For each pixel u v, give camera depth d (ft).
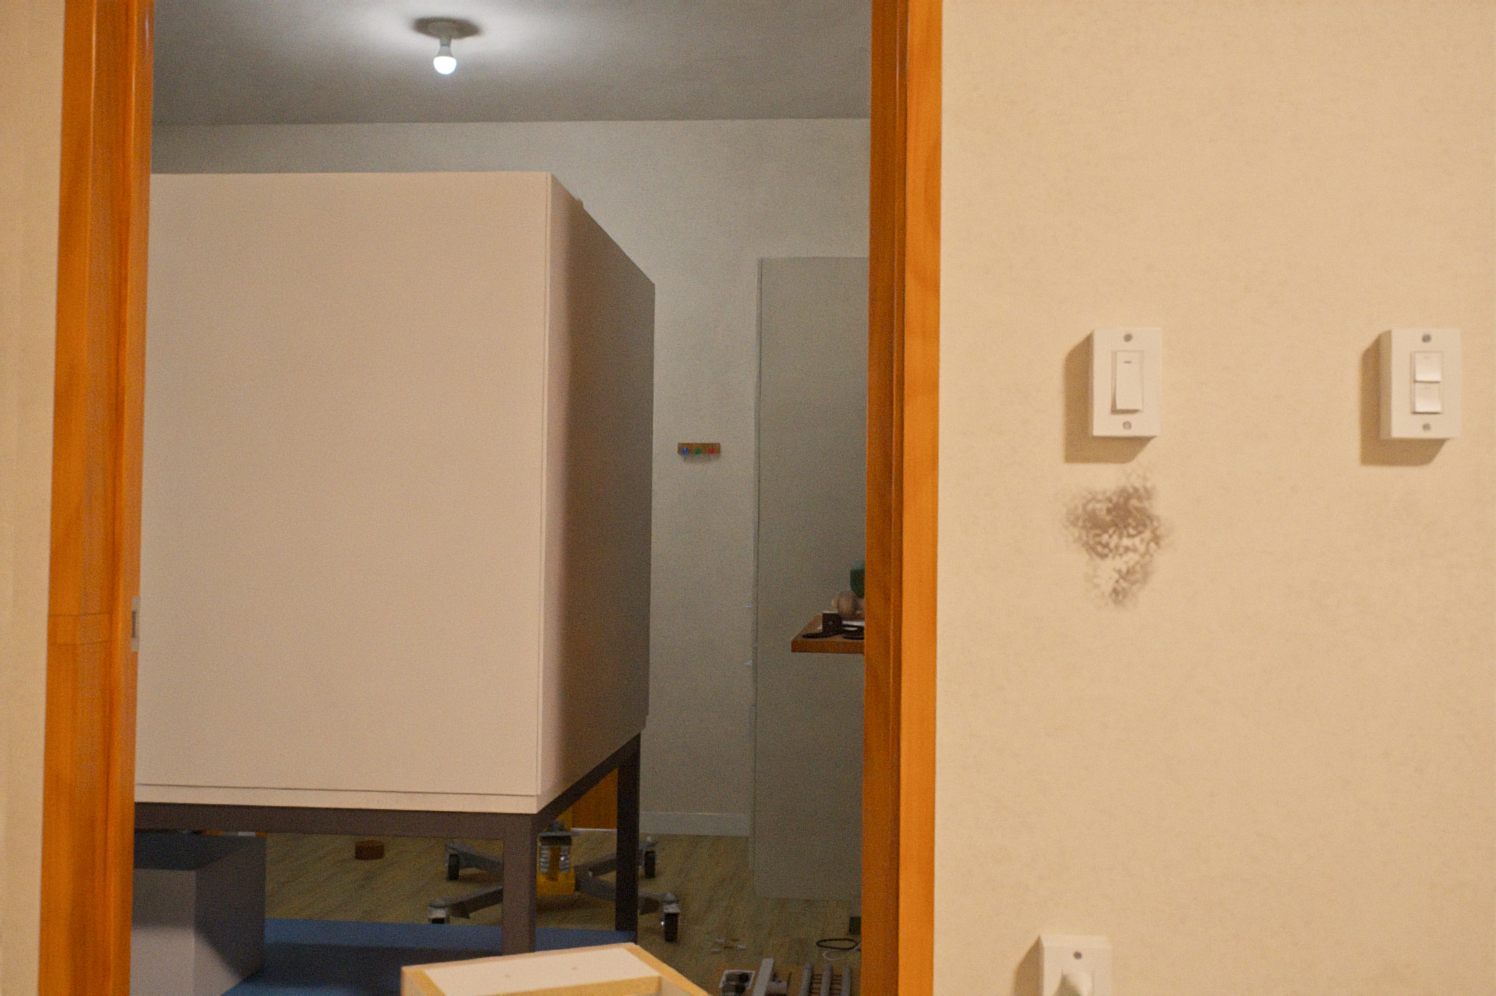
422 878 16.344
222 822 8.130
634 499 10.788
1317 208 5.678
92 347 6.121
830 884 15.618
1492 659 5.575
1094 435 5.634
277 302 8.138
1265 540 5.657
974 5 5.811
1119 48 5.759
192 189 8.198
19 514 6.076
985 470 5.754
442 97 18.357
